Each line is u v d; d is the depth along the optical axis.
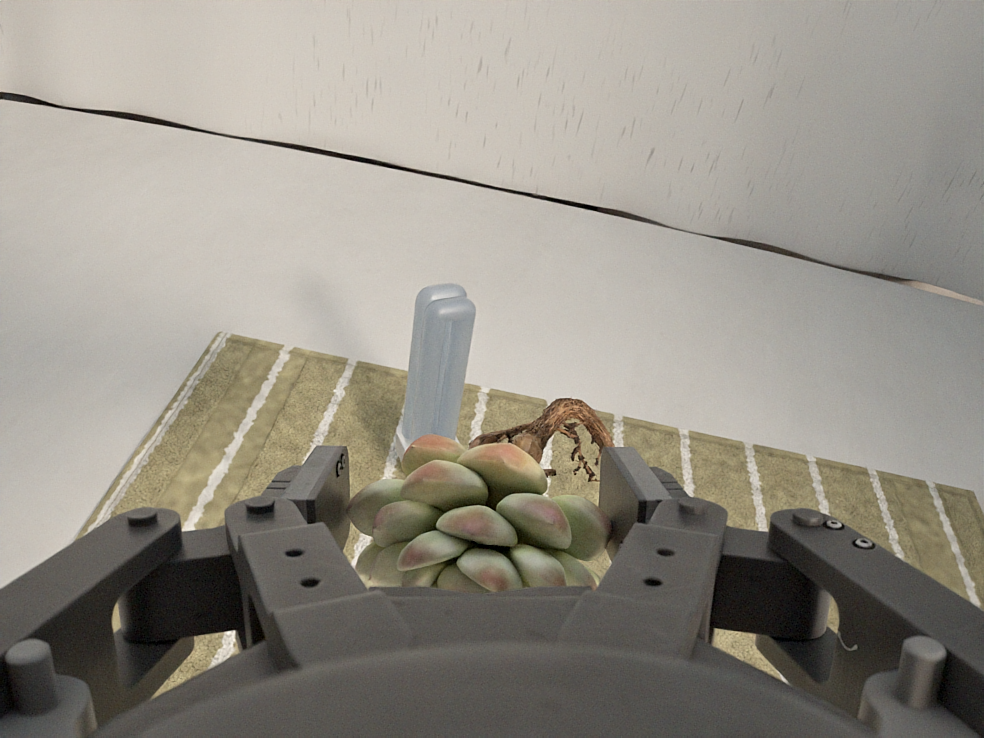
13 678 0.074
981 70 0.644
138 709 0.069
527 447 0.185
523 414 0.526
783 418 0.575
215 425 0.471
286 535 0.098
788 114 0.709
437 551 0.143
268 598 0.081
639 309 0.662
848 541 0.109
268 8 0.717
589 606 0.076
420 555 0.144
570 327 0.624
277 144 0.961
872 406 0.606
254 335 0.552
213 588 0.114
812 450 0.551
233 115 0.795
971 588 0.461
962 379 0.663
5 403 0.459
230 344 0.534
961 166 0.711
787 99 0.698
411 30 0.713
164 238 0.634
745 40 0.662
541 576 0.140
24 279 0.560
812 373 0.629
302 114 0.792
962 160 0.706
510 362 0.575
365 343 0.565
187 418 0.472
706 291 0.706
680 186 0.769
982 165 0.707
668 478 0.154
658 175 0.771
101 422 0.462
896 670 0.087
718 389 0.590
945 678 0.079
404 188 0.771
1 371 0.480
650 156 0.762
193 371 0.506
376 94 0.764
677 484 0.150
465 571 0.141
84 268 0.583
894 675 0.086
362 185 0.762
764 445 0.547
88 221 0.637
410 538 0.157
